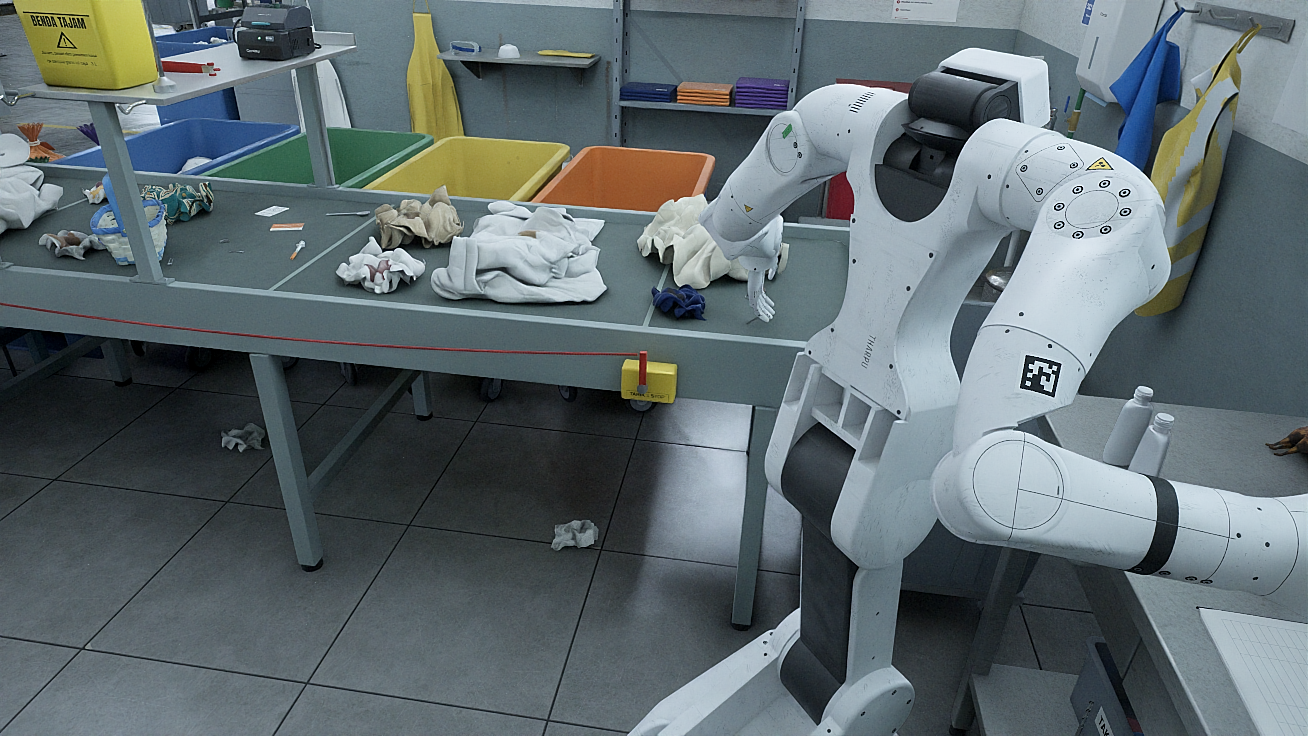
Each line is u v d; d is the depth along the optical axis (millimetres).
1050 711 1707
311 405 3068
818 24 4464
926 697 1995
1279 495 1255
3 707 1883
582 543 2390
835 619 1203
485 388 3053
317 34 2422
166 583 2242
